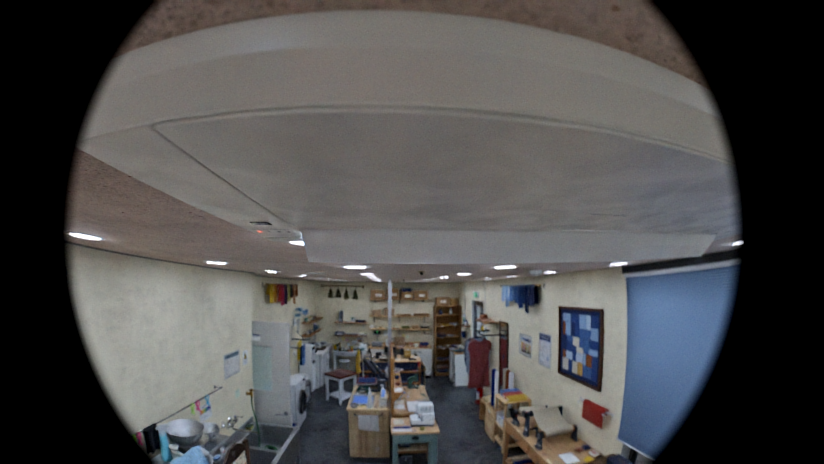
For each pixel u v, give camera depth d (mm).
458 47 111
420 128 144
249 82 116
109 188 294
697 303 1431
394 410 3799
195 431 1595
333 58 113
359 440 3608
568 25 106
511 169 194
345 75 118
